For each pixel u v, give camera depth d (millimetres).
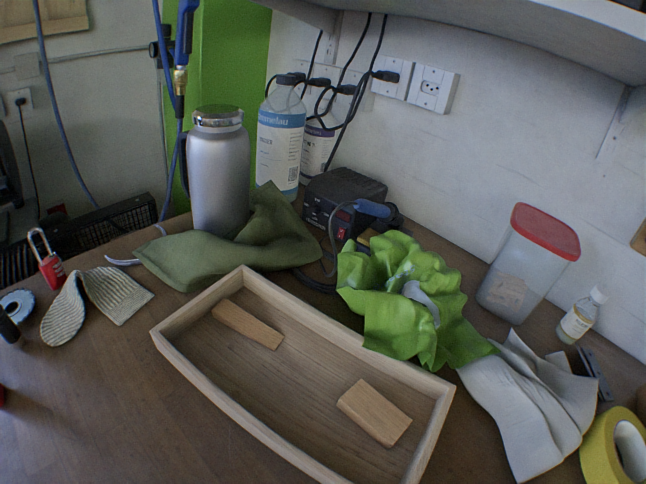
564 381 279
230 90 700
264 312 370
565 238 352
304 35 621
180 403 258
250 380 292
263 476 218
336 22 542
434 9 316
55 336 269
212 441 235
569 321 376
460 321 396
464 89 451
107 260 392
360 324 382
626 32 121
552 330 407
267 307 377
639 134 285
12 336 228
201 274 372
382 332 341
